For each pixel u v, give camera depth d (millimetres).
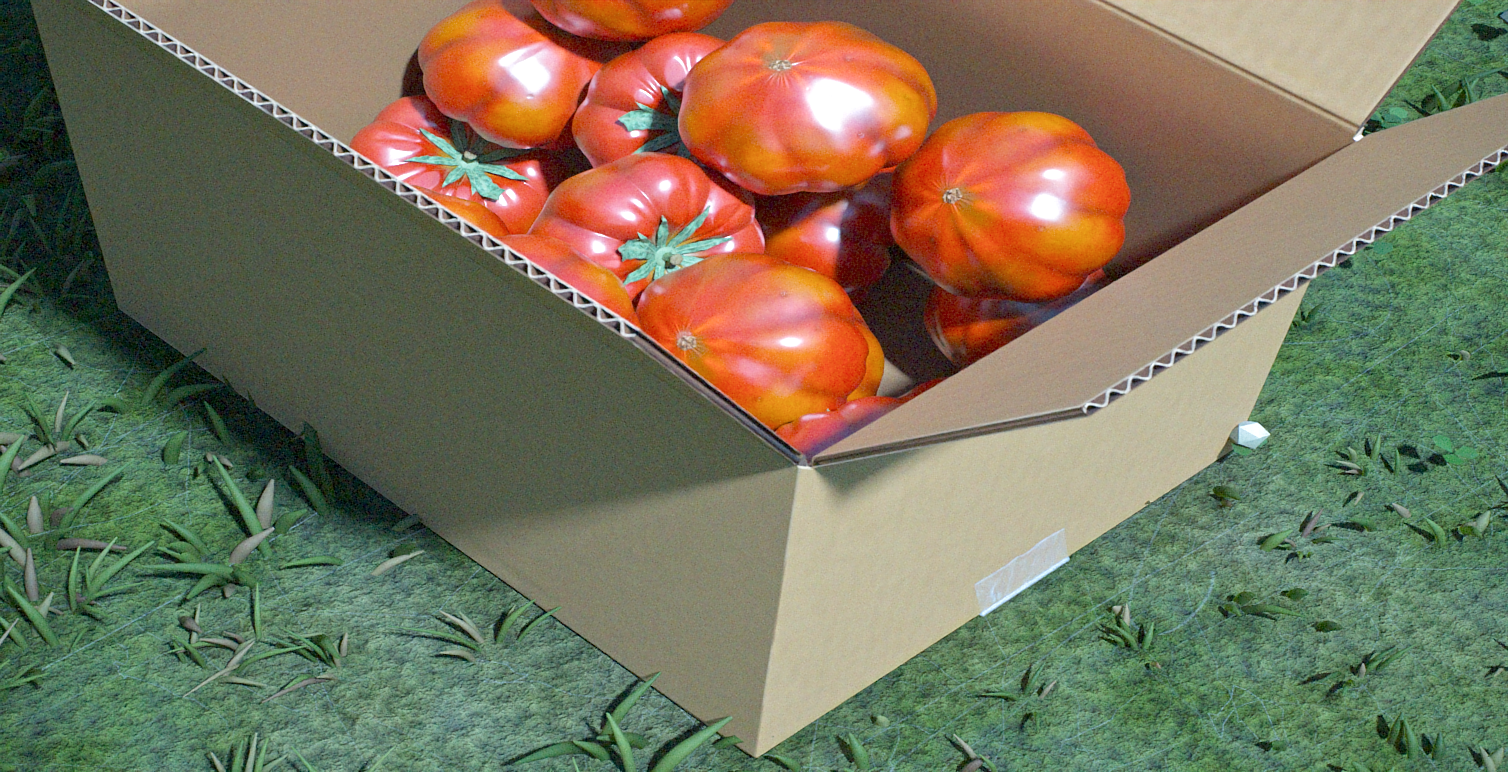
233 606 895
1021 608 911
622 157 936
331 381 890
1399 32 786
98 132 883
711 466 718
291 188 795
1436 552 941
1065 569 926
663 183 875
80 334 995
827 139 856
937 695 880
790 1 972
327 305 842
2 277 1017
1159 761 863
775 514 710
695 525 754
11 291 983
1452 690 892
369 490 940
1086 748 865
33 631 880
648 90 925
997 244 857
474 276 743
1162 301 662
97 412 963
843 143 857
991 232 855
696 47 925
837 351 834
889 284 1033
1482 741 875
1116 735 870
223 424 946
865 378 900
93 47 831
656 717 867
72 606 888
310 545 918
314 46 959
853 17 950
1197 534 942
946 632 894
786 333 827
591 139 938
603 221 872
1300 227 675
